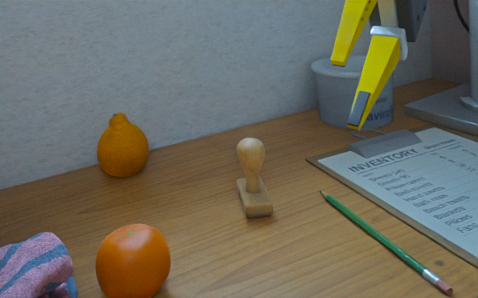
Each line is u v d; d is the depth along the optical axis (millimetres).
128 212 522
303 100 827
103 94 672
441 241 423
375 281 384
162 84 710
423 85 895
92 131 667
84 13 655
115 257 371
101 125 673
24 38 622
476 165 556
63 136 650
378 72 362
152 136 707
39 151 637
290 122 757
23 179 630
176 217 504
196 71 734
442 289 364
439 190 507
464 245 413
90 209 535
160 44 706
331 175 564
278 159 625
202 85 740
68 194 575
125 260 368
